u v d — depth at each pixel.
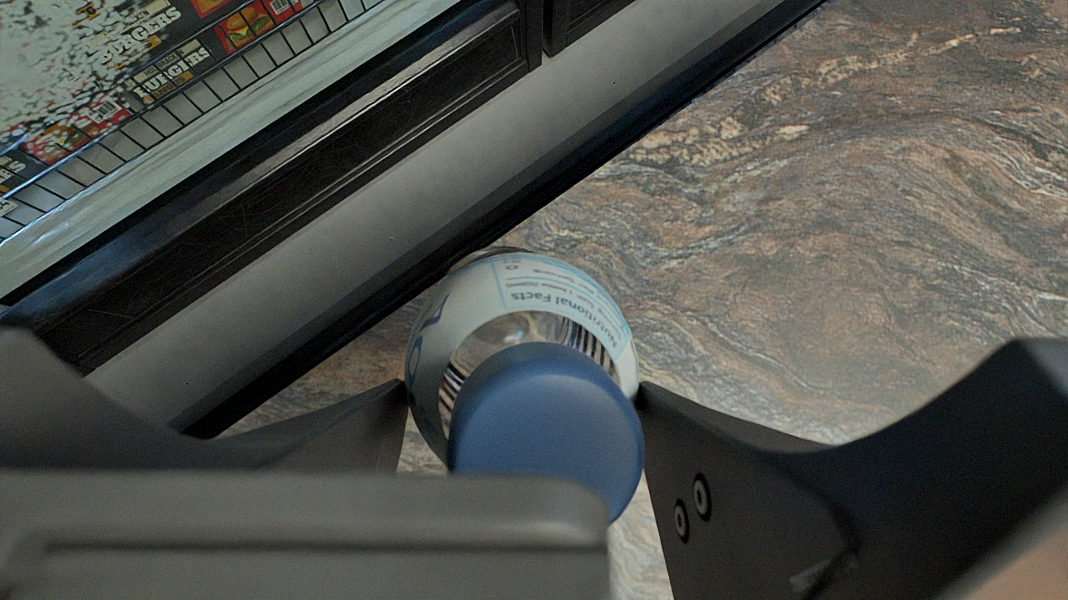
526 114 0.879
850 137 0.407
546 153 0.916
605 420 0.093
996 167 0.401
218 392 0.846
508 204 0.954
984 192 0.396
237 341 0.821
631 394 0.136
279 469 0.079
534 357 0.096
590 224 0.393
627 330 0.144
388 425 0.133
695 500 0.104
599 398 0.093
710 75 1.021
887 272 0.384
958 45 0.424
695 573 0.107
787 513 0.072
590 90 0.908
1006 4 0.432
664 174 0.402
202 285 0.751
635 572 0.342
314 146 0.673
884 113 0.411
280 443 0.081
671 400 0.122
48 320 0.626
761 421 0.361
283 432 0.091
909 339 0.373
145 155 0.700
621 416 0.094
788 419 0.362
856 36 0.426
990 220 0.392
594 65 0.896
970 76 0.418
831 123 0.410
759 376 0.368
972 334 0.373
